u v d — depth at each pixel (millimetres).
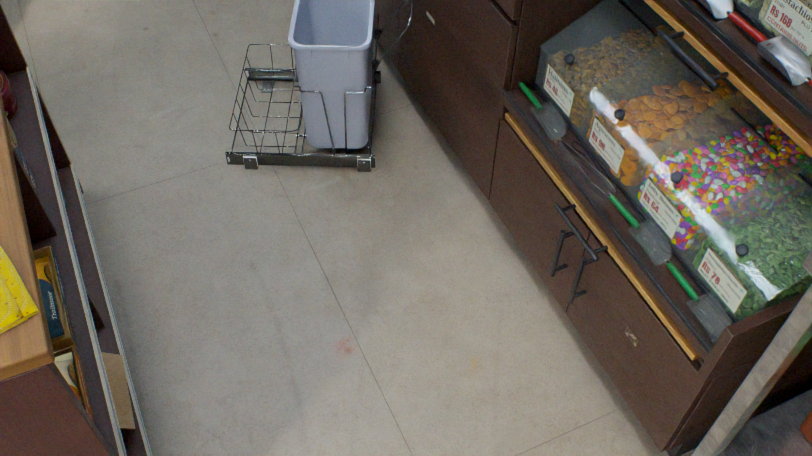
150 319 2098
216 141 2518
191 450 1871
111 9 2948
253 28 2885
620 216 1689
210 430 1903
